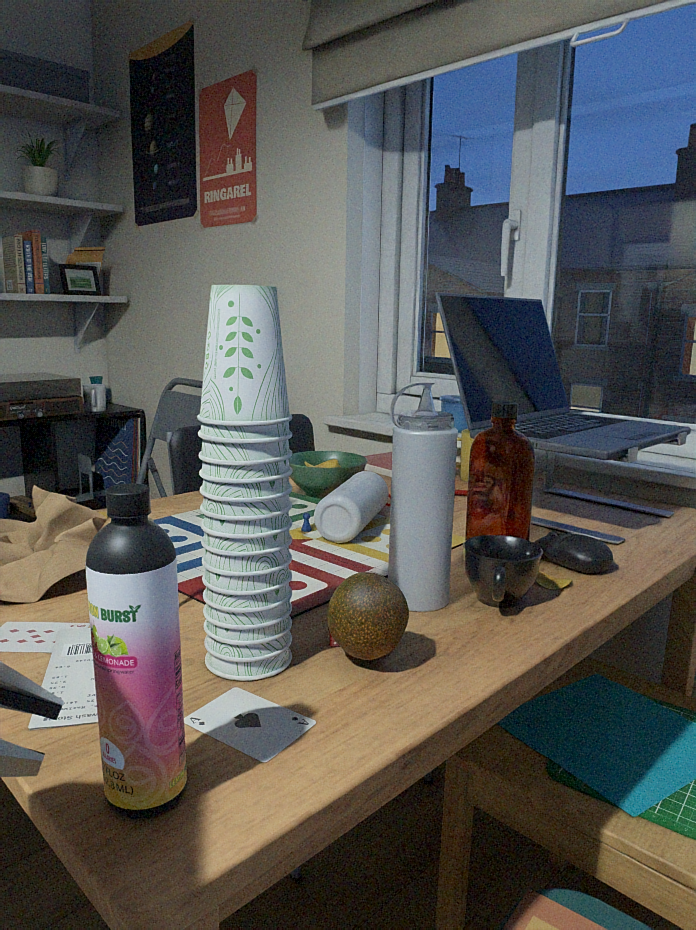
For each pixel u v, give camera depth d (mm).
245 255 2034
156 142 2292
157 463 2597
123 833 406
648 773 907
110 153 2530
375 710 543
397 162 1740
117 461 2654
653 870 772
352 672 601
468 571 745
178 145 2202
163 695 406
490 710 575
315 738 505
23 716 523
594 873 828
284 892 1250
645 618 1308
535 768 923
